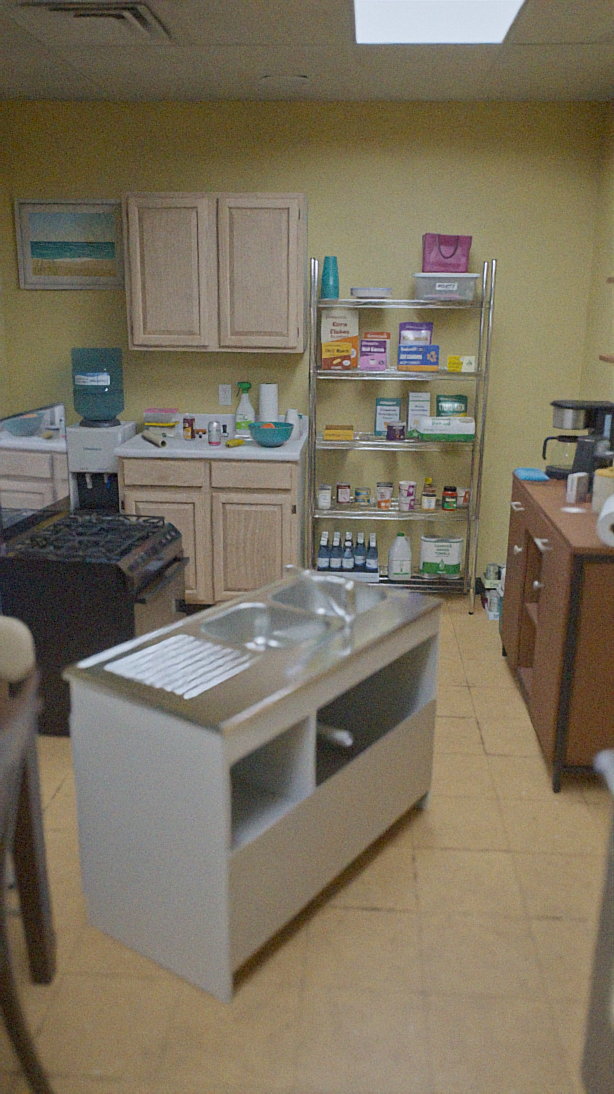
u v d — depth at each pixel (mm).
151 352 4896
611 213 4274
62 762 3279
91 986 2228
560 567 3020
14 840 2089
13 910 2290
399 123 4496
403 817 2961
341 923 2460
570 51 3535
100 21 3280
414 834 2868
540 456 4923
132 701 2116
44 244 4764
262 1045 2059
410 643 2664
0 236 4773
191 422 4653
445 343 4785
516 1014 2157
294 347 4526
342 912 2504
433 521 5065
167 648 2389
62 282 4814
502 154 4506
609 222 4305
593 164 4493
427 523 5070
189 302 4492
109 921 2382
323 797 2381
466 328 4756
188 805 2087
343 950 2360
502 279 4675
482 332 4728
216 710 2034
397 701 2966
